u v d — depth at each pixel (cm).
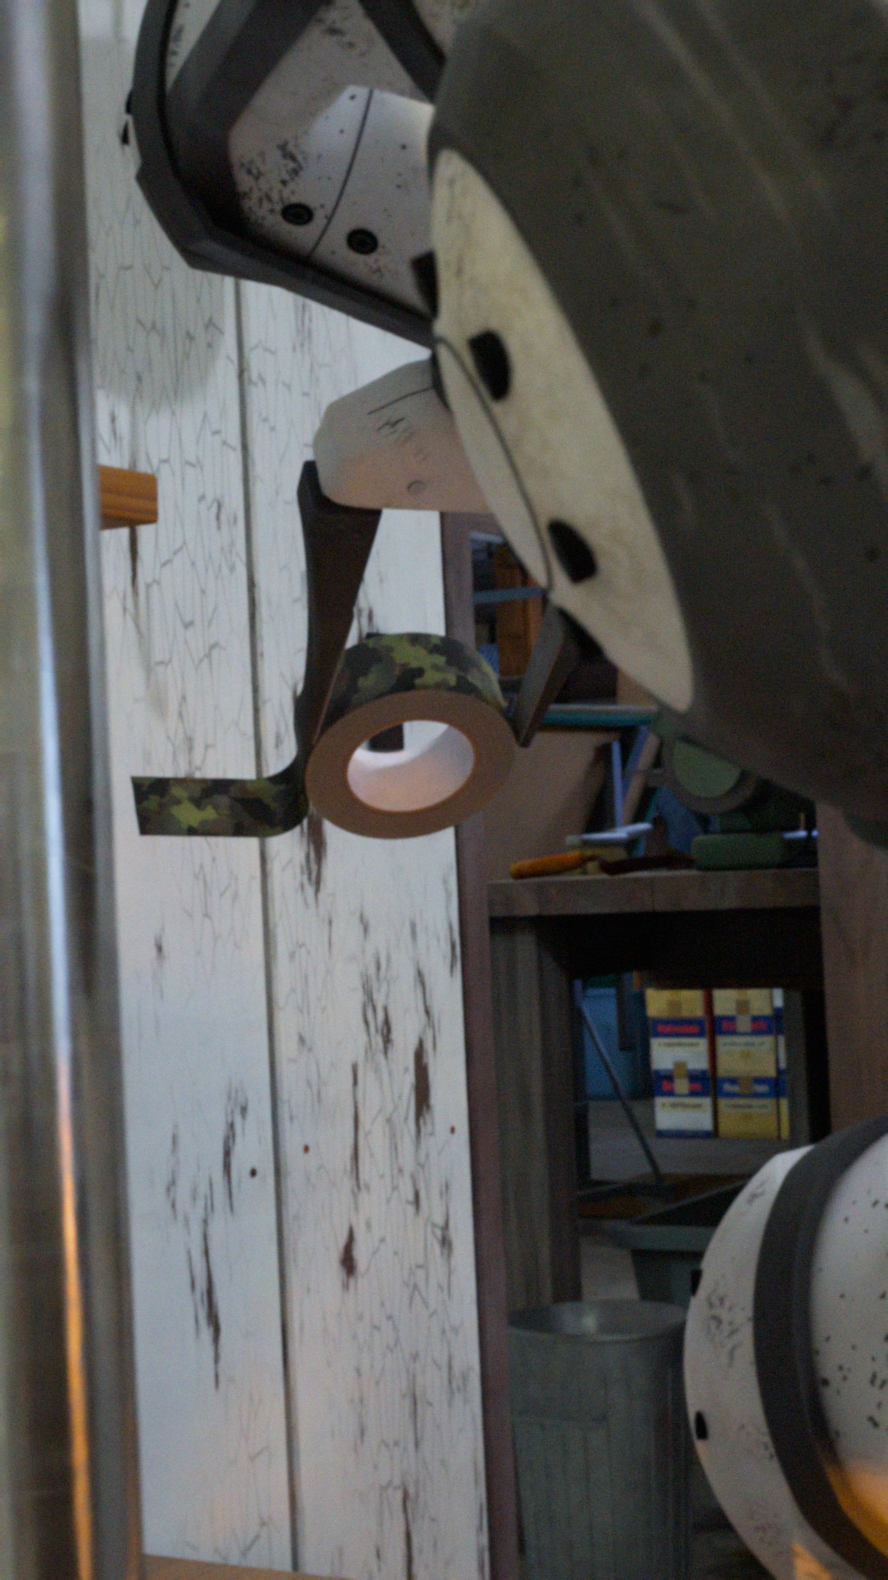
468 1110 181.7
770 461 23.8
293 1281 160.5
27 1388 28.1
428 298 27.6
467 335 26.7
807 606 24.7
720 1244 53.6
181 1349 150.0
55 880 28.4
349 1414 165.3
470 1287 179.8
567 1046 343.9
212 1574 112.2
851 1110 281.8
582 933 369.2
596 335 24.4
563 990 343.7
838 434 23.7
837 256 23.3
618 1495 301.2
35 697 28.4
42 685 28.5
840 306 23.4
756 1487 51.1
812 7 23.7
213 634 156.9
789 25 23.7
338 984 167.0
